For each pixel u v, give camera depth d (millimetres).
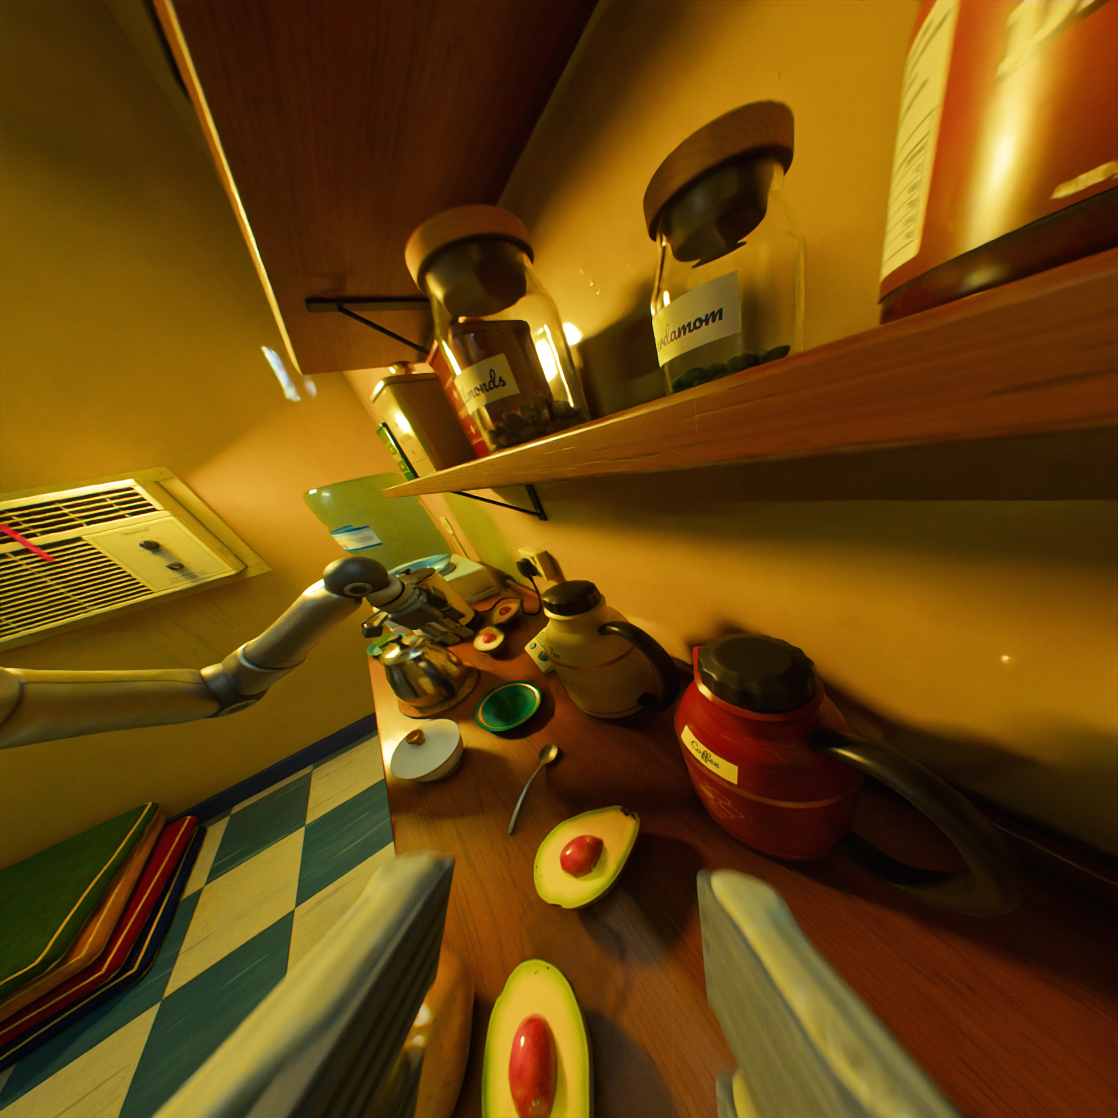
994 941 217
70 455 906
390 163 228
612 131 200
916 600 224
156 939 928
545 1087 185
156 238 883
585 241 251
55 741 1040
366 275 337
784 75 144
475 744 475
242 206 232
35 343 831
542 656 590
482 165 246
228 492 1093
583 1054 196
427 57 176
